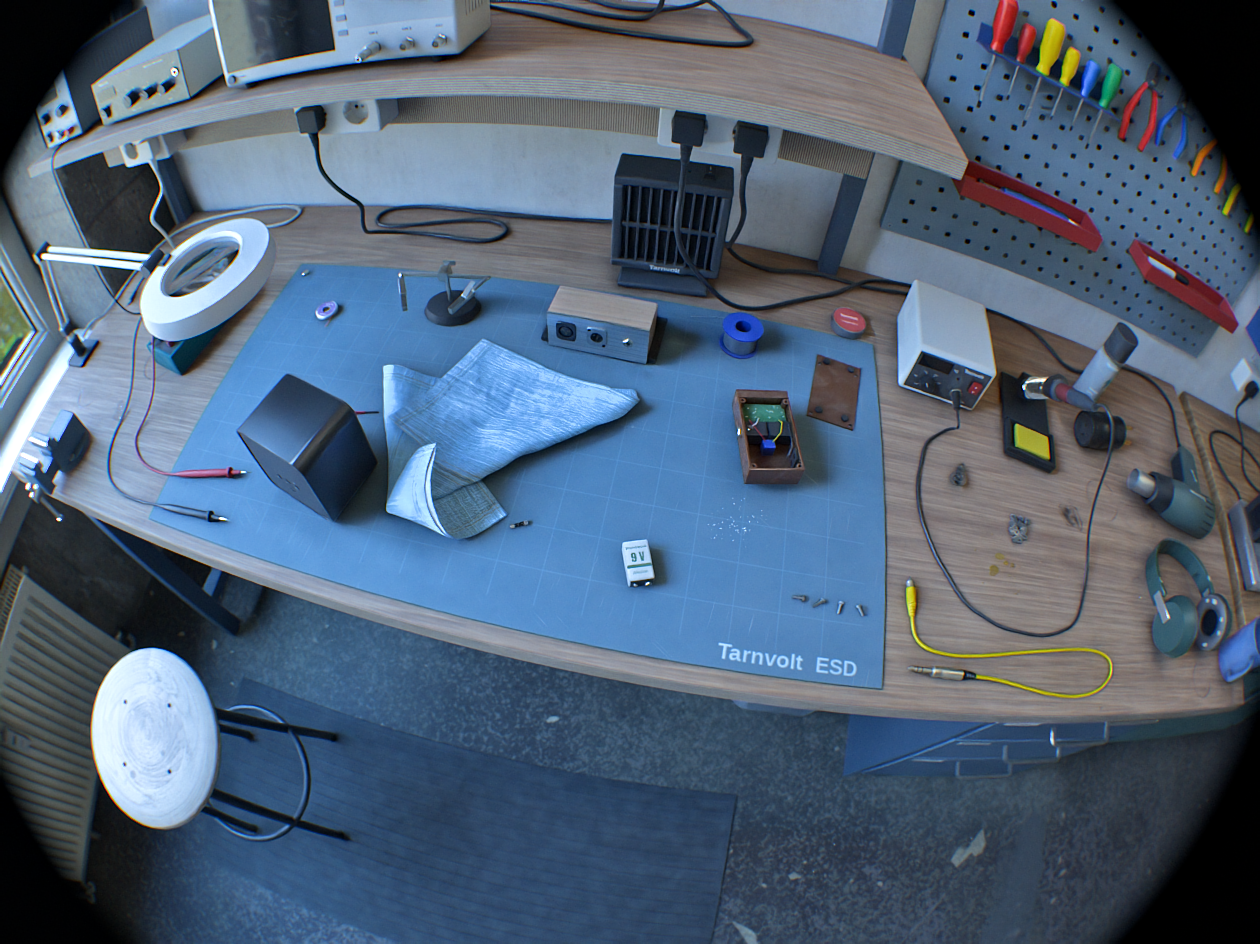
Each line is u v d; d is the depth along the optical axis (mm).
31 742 838
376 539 668
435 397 768
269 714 1153
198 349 810
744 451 703
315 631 1500
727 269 933
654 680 612
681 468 732
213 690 1376
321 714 1377
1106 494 741
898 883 1186
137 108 518
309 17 438
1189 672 577
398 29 462
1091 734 837
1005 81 586
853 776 1351
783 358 833
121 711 758
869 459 750
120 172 854
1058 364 883
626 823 1290
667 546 679
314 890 1124
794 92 481
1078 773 1294
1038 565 677
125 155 666
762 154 590
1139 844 1116
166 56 454
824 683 601
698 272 750
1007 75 592
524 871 1214
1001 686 593
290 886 1118
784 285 921
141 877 1024
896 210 831
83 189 763
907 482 737
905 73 571
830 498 718
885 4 573
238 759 1280
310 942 1042
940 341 749
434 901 1152
